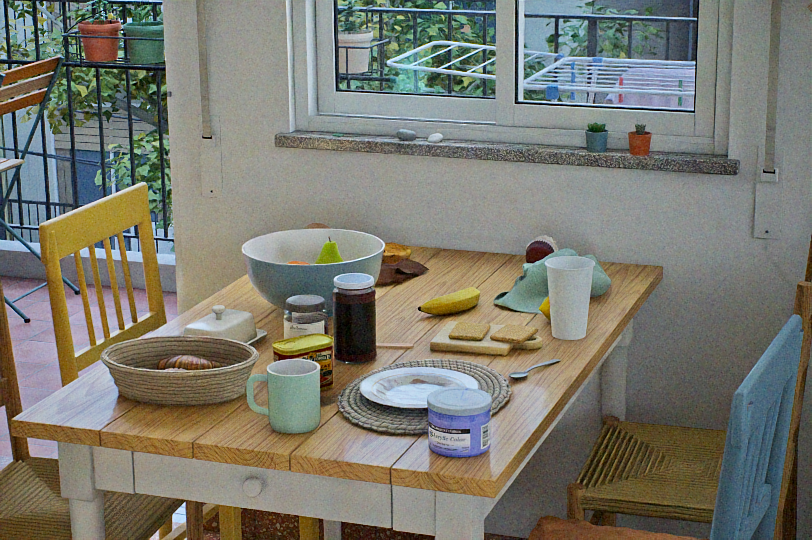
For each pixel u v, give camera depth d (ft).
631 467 10.659
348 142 12.026
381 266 11.227
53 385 16.718
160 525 10.024
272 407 8.565
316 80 12.375
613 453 10.857
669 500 10.097
